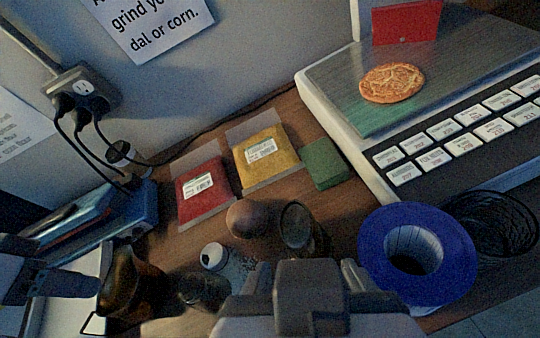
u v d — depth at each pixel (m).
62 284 0.326
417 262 0.362
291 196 0.497
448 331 0.980
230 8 0.524
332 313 0.104
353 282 0.174
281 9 0.556
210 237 0.510
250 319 0.122
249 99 0.695
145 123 0.648
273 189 0.520
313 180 0.465
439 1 0.396
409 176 0.341
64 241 0.579
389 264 0.256
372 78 0.432
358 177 0.469
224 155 0.625
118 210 0.569
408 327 0.107
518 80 0.369
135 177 0.571
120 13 0.470
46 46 0.473
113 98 0.550
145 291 0.427
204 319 0.426
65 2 0.438
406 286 0.241
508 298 0.314
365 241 0.277
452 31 0.443
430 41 0.448
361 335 0.105
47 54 0.482
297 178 0.514
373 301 0.131
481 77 0.376
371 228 0.281
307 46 0.638
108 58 0.518
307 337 0.106
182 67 0.578
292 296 0.106
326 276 0.115
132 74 0.555
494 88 0.375
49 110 0.554
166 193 0.623
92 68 0.519
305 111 0.610
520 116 0.333
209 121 0.705
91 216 0.482
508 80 0.374
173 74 0.583
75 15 0.454
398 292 0.242
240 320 0.122
